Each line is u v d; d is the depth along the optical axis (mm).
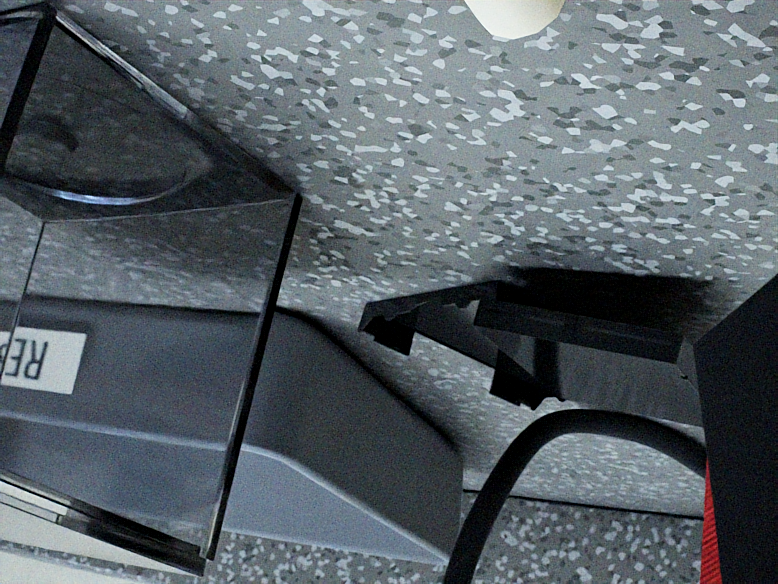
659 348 262
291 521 480
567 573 501
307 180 267
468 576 332
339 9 201
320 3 201
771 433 70
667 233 254
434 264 297
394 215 275
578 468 455
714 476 74
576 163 235
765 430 71
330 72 222
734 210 238
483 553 515
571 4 186
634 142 222
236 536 553
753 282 268
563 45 198
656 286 282
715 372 77
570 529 507
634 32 190
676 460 389
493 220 267
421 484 417
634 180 236
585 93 210
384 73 218
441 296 310
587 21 190
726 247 255
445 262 294
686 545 489
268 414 334
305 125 243
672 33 188
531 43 199
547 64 204
